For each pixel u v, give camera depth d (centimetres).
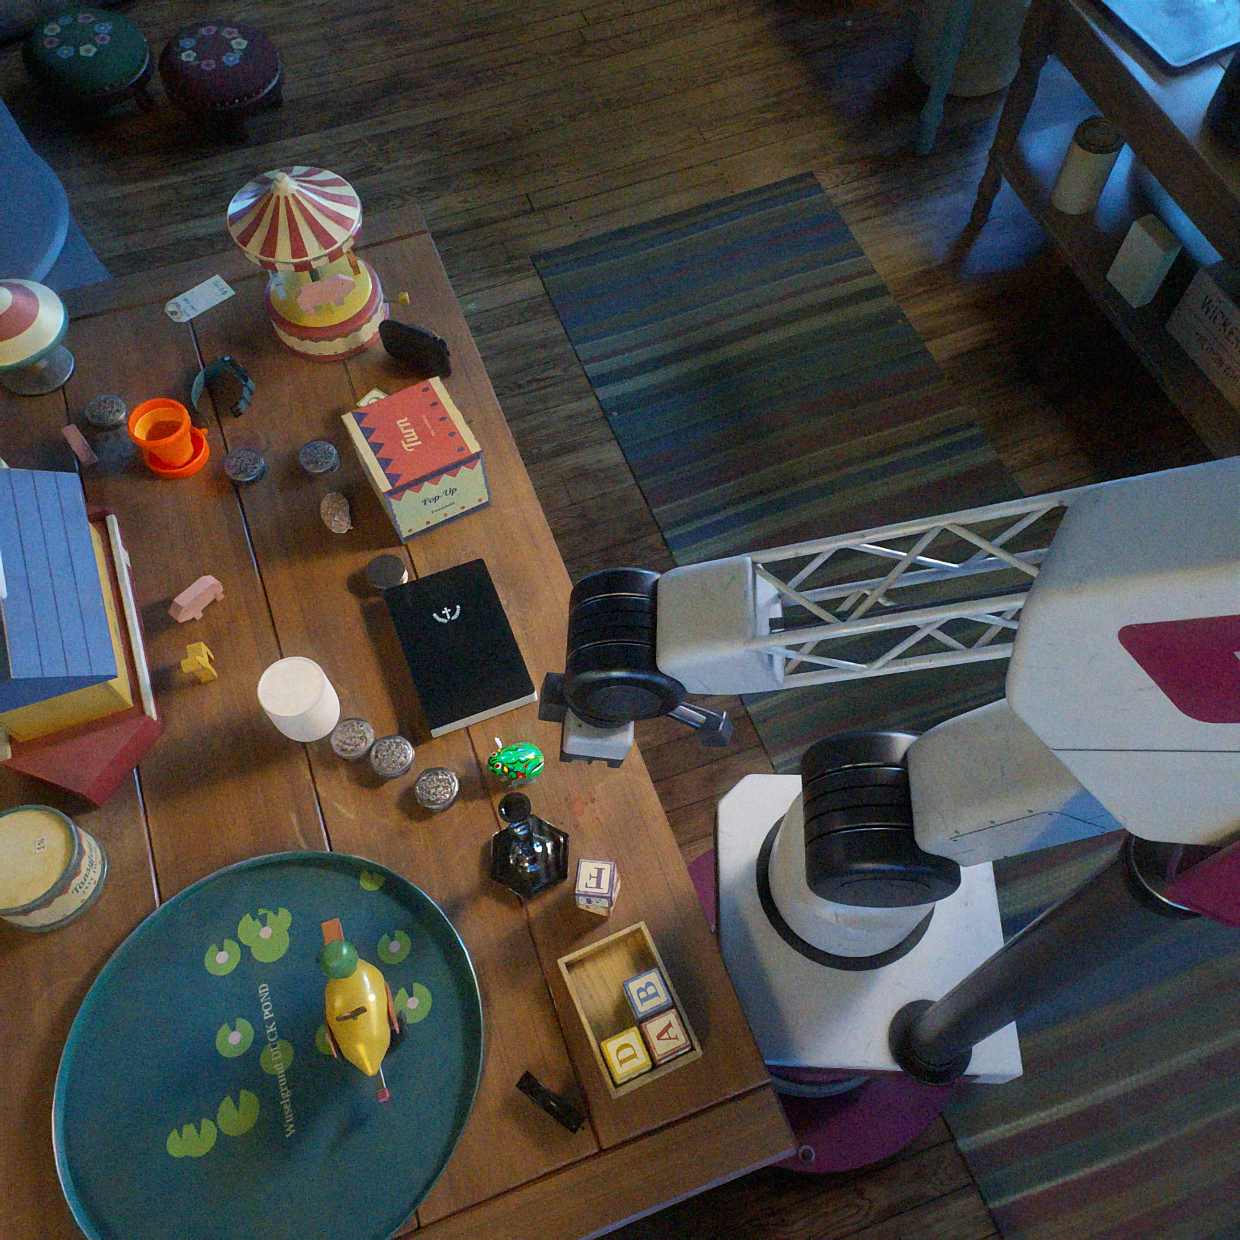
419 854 137.1
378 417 151.7
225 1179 121.4
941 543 243.9
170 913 134.3
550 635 150.5
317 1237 118.7
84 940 133.7
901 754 115.7
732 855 142.1
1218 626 45.7
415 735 144.4
